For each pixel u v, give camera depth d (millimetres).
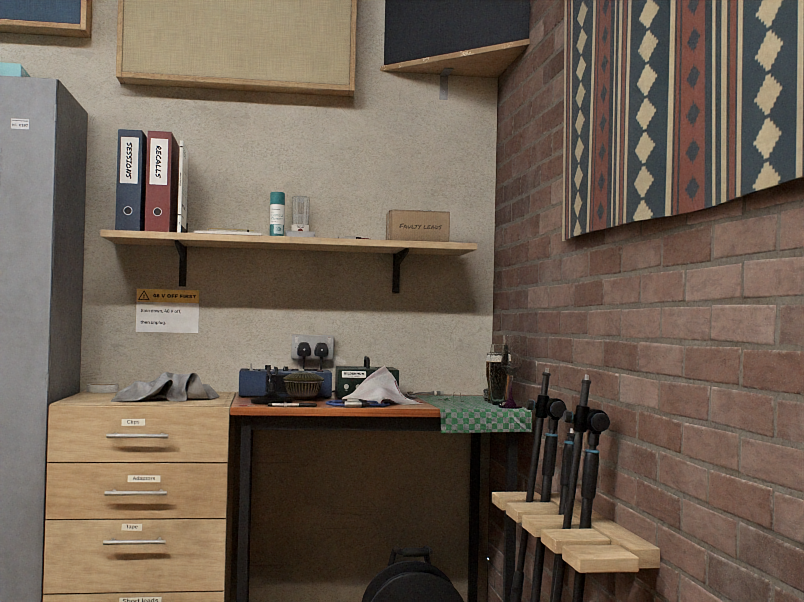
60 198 2807
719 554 1688
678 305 1883
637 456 2062
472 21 3140
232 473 3102
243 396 3025
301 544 3299
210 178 3271
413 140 3376
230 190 3280
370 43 3358
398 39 3326
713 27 1697
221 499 2693
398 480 3352
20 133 2713
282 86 3213
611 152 2157
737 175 1588
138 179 2949
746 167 1555
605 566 1860
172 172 3017
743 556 1599
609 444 2235
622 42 2083
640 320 2067
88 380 3202
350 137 3343
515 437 2831
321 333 3319
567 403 2551
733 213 1664
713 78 1695
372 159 3354
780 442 1499
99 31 3223
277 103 3308
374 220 3352
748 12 1563
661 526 1930
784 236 1499
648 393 2015
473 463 3310
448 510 3376
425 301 3375
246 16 3202
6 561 2691
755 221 1589
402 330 3361
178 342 3247
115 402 2738
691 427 1806
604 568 1860
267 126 3302
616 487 2180
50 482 2626
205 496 2686
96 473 2644
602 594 2252
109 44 3227
